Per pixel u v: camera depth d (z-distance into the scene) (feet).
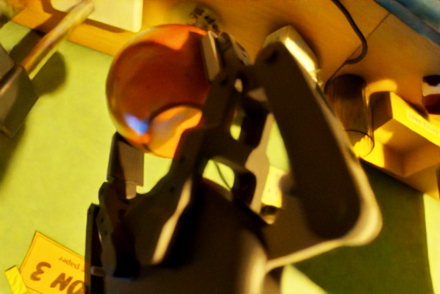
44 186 0.990
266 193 1.221
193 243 0.211
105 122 1.205
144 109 0.359
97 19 1.032
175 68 0.351
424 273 1.276
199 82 0.363
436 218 1.513
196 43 0.375
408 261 1.286
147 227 0.222
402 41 0.739
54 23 1.225
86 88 1.255
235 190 0.303
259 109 0.282
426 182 1.432
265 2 0.838
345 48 0.881
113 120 0.410
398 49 0.773
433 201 1.581
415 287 1.216
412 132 1.090
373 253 1.253
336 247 1.218
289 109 0.189
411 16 0.503
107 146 1.157
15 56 1.216
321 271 1.140
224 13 0.937
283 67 0.210
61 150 1.084
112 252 0.256
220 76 0.268
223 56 0.323
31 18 1.228
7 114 0.649
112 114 0.400
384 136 1.208
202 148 0.229
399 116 0.890
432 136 0.899
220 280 0.174
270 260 0.175
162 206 0.231
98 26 1.178
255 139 0.292
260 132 0.290
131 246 0.277
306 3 0.783
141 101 0.356
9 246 0.831
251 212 0.243
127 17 0.986
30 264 0.823
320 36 0.882
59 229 0.933
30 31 1.318
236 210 0.211
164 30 0.377
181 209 0.215
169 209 0.221
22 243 0.853
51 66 1.254
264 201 1.205
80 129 1.154
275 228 0.184
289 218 0.179
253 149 0.276
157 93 0.350
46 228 0.915
